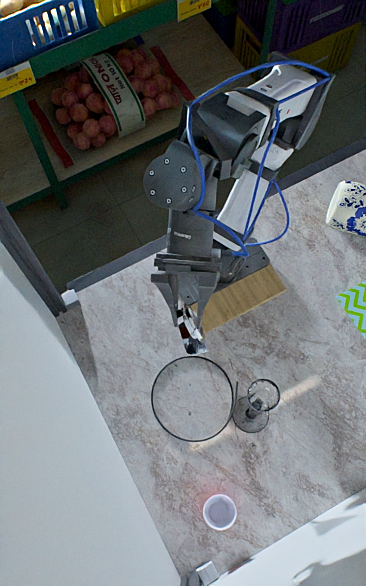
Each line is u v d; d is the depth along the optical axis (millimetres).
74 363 969
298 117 793
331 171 1179
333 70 2179
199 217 622
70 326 1062
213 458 958
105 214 1972
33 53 1372
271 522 915
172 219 633
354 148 1204
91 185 2022
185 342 734
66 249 1922
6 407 308
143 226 1948
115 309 1073
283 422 978
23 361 444
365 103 2125
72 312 1073
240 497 932
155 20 1459
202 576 863
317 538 733
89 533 358
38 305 843
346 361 1017
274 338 1039
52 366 622
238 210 890
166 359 1030
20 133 1925
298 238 1120
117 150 1884
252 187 864
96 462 577
